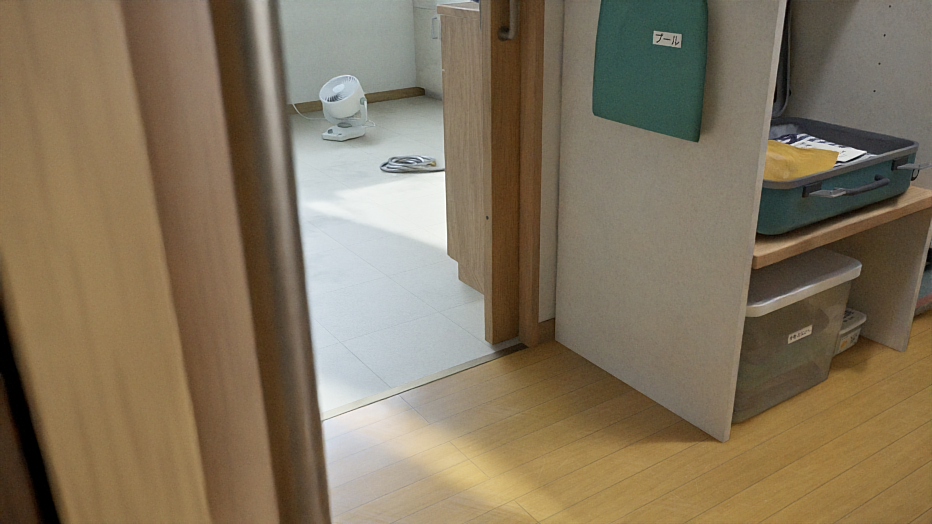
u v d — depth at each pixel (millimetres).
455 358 2031
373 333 2161
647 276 1762
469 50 2132
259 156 239
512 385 1909
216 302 303
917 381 1897
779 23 1363
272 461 285
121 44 186
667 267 1705
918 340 2077
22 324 193
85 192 191
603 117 1712
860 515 1481
